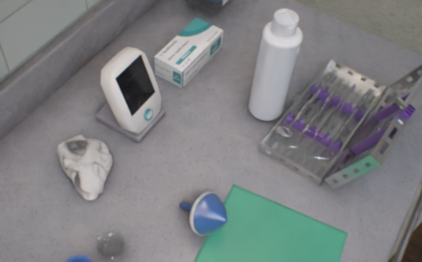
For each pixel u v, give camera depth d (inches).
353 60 31.66
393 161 27.08
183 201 24.75
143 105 26.10
